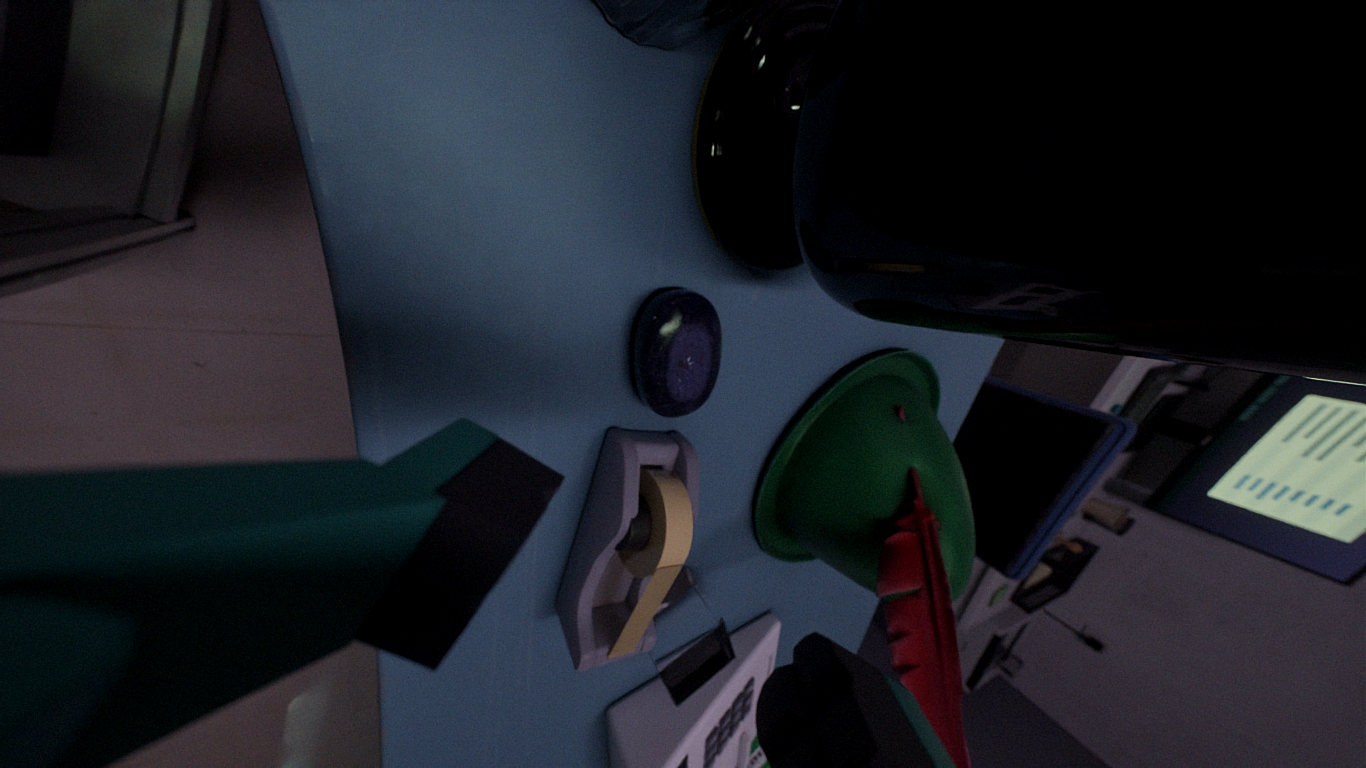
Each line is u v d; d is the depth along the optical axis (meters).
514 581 0.290
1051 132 0.107
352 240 0.178
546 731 0.374
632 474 0.252
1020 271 0.124
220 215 0.798
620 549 0.256
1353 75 0.083
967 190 0.122
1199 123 0.093
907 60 0.127
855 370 0.362
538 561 0.293
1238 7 0.089
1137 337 0.123
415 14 0.163
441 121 0.176
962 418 0.533
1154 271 0.106
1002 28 0.112
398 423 0.213
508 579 0.287
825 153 0.149
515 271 0.210
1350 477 1.372
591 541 0.276
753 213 0.246
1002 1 0.112
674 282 0.256
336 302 0.184
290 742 1.289
